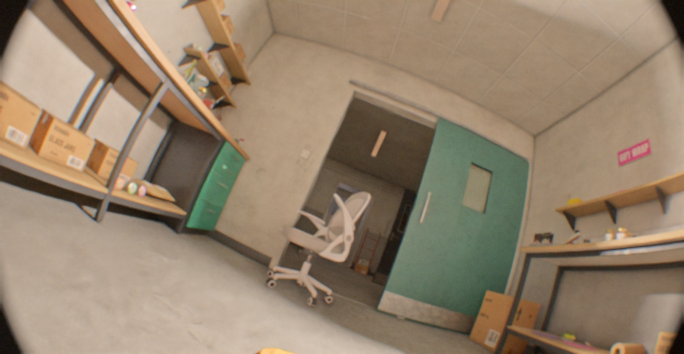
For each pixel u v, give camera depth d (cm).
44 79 57.1
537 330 142.9
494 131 263.0
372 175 685.6
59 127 57.7
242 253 215.5
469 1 155.5
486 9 154.4
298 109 255.1
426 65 251.3
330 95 261.2
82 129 93.5
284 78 264.6
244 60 231.2
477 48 197.7
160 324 51.3
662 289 53.5
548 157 227.7
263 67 267.8
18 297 16.4
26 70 43.1
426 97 267.7
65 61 66.5
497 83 225.0
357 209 180.1
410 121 372.1
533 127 253.2
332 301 184.0
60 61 63.1
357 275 494.6
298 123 251.0
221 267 142.5
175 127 185.2
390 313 203.9
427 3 176.4
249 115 251.0
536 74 185.3
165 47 140.1
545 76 180.5
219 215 217.4
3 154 27.0
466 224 227.5
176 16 133.7
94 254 58.5
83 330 27.4
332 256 158.2
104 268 56.2
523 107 234.5
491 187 238.6
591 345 91.0
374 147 508.6
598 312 99.8
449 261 217.8
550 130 233.6
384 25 220.7
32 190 52.0
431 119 260.5
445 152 245.0
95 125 106.6
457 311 205.8
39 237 37.5
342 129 493.6
